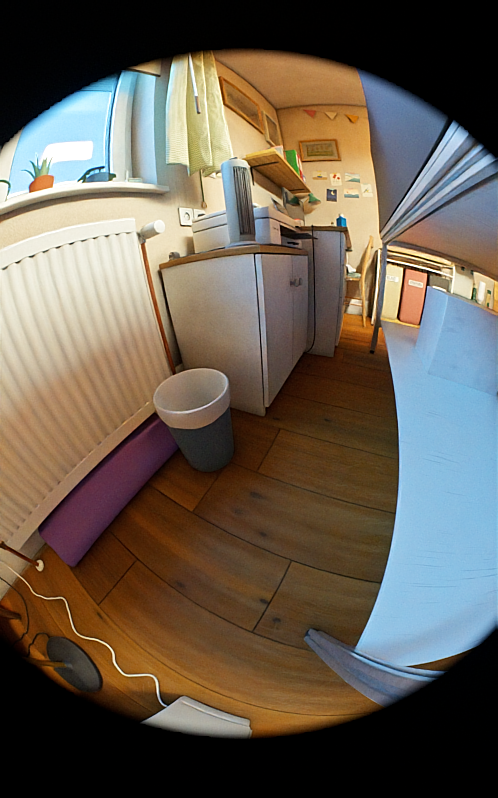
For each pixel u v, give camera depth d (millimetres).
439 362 504
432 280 1094
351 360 1112
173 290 662
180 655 182
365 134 605
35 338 282
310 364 1109
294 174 954
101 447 487
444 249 491
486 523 145
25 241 177
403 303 1367
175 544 434
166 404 573
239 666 165
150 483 594
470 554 123
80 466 429
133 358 538
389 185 314
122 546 415
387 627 102
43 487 325
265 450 674
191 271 584
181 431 494
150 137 315
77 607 222
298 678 119
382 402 793
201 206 693
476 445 286
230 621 269
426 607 98
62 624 149
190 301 657
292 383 976
